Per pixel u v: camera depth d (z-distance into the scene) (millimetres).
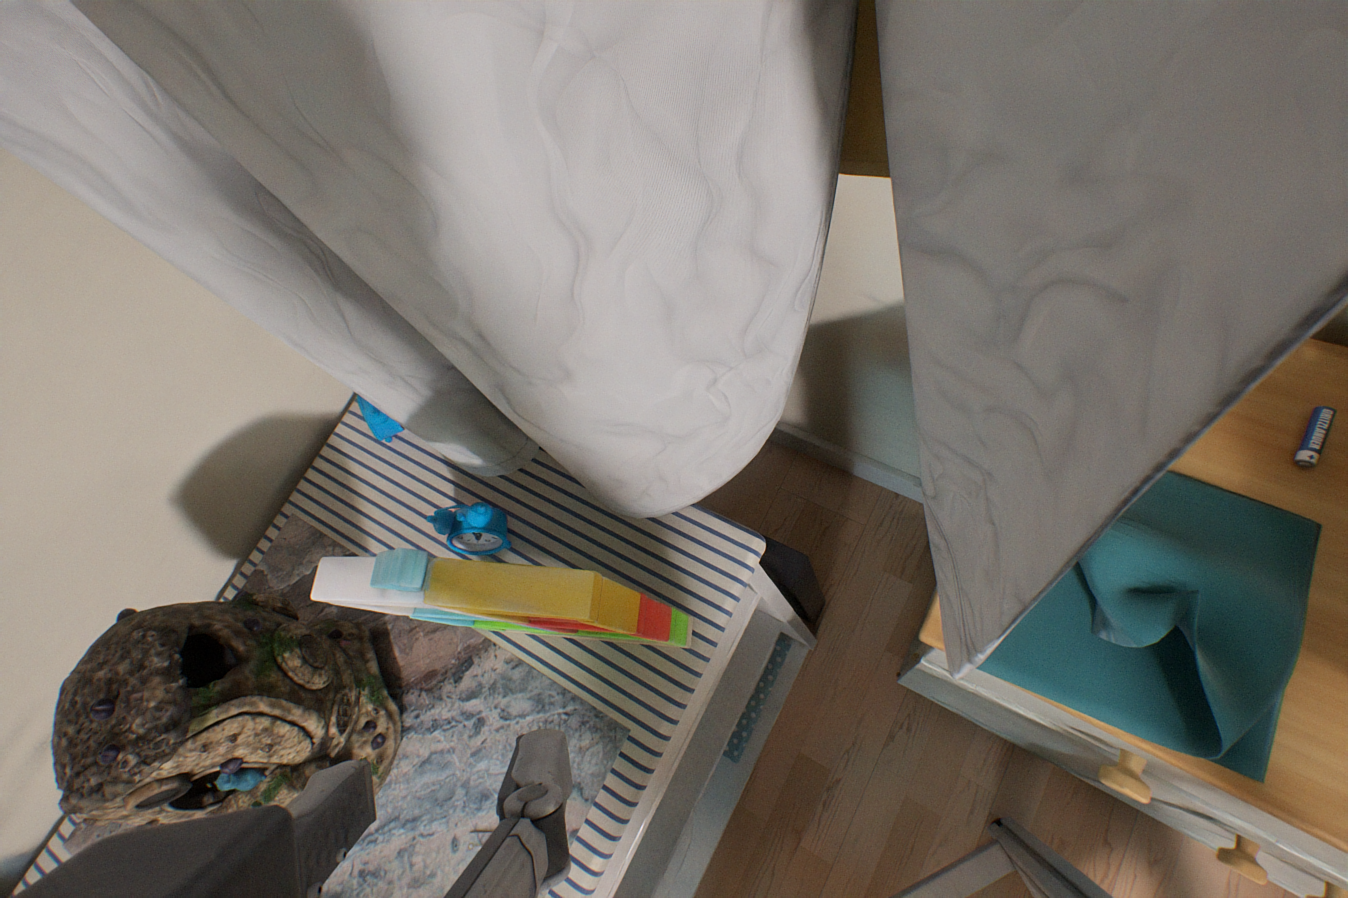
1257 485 463
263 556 564
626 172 162
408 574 281
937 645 478
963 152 140
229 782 373
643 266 194
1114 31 98
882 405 1017
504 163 151
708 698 608
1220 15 81
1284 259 52
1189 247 84
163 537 528
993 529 221
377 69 126
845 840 1136
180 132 257
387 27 120
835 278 766
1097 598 429
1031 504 167
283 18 116
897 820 1128
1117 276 113
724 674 860
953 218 158
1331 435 464
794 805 1171
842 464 1319
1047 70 112
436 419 409
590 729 453
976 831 1097
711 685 603
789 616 837
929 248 175
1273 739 415
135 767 338
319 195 159
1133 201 105
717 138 160
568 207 167
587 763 446
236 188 278
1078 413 132
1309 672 422
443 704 483
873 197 613
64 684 370
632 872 807
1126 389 100
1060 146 118
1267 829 509
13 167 382
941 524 298
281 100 132
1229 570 419
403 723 485
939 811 1118
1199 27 84
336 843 158
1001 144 131
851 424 1151
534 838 134
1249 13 76
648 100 147
